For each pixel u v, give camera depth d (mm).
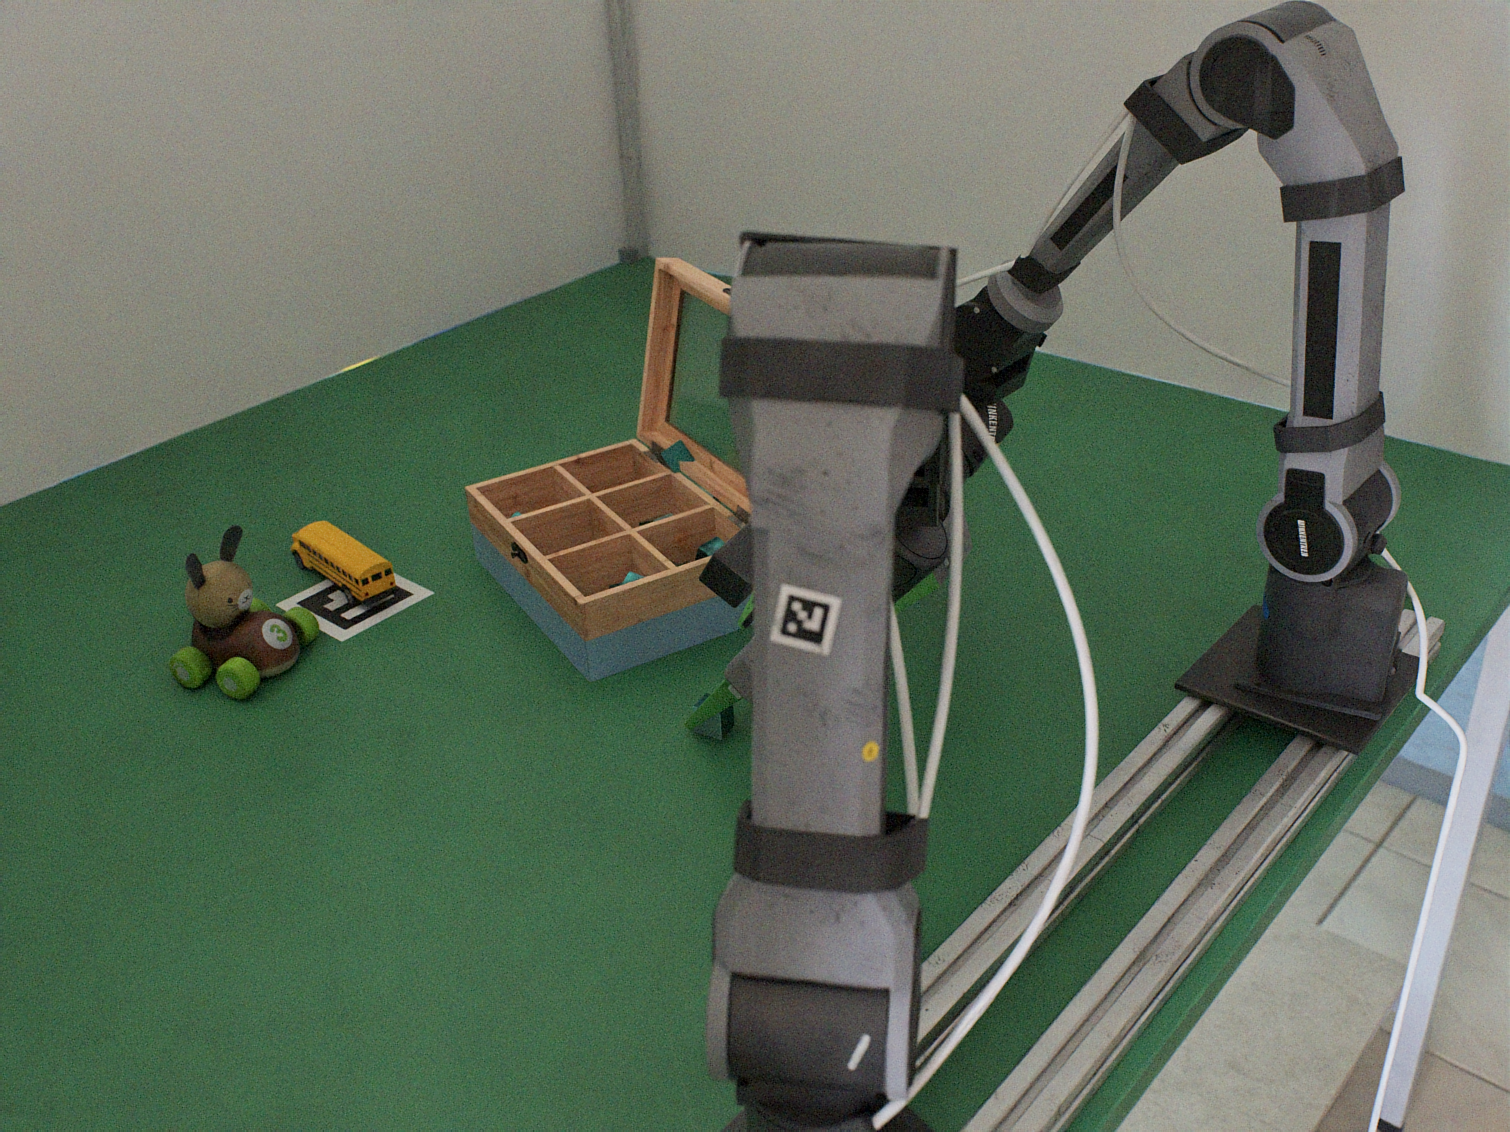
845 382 545
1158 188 1467
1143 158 926
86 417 1462
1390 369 1391
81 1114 789
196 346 1530
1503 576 1190
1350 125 838
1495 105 1240
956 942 827
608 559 1173
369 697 1114
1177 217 1466
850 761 567
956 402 601
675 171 1882
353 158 1607
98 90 1376
